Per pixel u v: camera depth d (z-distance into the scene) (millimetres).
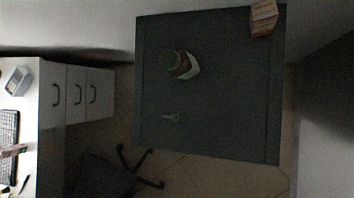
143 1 504
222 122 517
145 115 591
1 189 1190
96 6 546
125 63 1732
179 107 556
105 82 1636
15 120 1129
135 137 603
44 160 1638
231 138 510
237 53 503
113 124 1800
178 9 546
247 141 497
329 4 482
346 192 662
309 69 1075
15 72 1077
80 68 1381
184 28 548
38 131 1098
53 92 1193
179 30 553
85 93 1435
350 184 640
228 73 511
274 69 475
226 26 511
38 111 1092
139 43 595
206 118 531
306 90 1111
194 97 541
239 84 502
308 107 1064
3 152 1010
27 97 1116
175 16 556
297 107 1236
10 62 1157
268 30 445
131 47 1091
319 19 579
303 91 1166
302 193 1109
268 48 479
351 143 639
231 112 509
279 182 1358
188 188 1573
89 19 654
